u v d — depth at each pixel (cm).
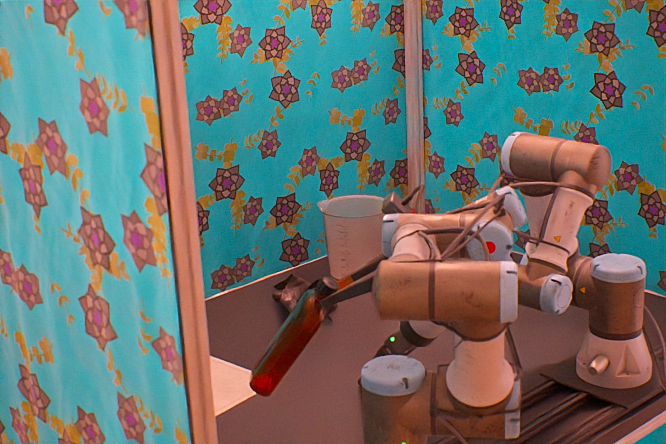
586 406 190.4
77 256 131.9
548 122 244.0
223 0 227.9
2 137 137.8
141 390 128.2
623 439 189.7
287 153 248.4
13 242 143.2
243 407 195.5
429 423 153.3
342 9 250.6
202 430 124.1
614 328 188.9
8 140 137.1
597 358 189.5
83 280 132.4
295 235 255.3
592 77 232.0
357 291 170.1
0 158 139.7
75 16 117.1
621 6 222.5
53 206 132.6
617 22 224.2
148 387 126.2
